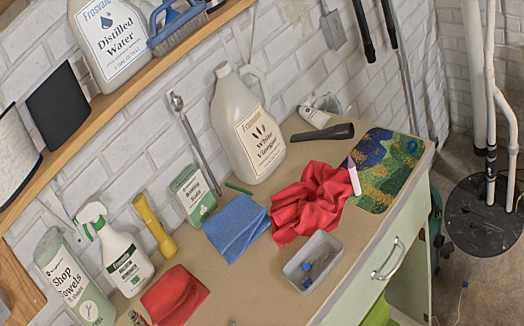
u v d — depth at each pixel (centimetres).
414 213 80.3
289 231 78.7
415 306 116.9
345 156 88.6
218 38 98.2
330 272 65.4
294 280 67.7
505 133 162.2
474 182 165.6
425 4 160.6
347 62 130.8
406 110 162.3
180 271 81.2
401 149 79.5
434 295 136.0
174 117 95.4
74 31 61.1
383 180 75.5
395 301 128.8
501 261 124.7
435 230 120.4
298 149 100.8
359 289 71.2
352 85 134.6
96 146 83.1
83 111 63.8
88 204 76.5
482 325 111.1
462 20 155.1
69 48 74.0
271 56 110.0
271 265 74.1
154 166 94.5
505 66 143.0
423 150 75.3
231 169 109.5
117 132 86.4
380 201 71.6
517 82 139.7
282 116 116.9
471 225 147.2
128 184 90.2
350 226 71.3
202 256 86.4
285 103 116.6
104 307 79.9
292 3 110.5
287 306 64.3
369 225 68.9
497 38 139.7
